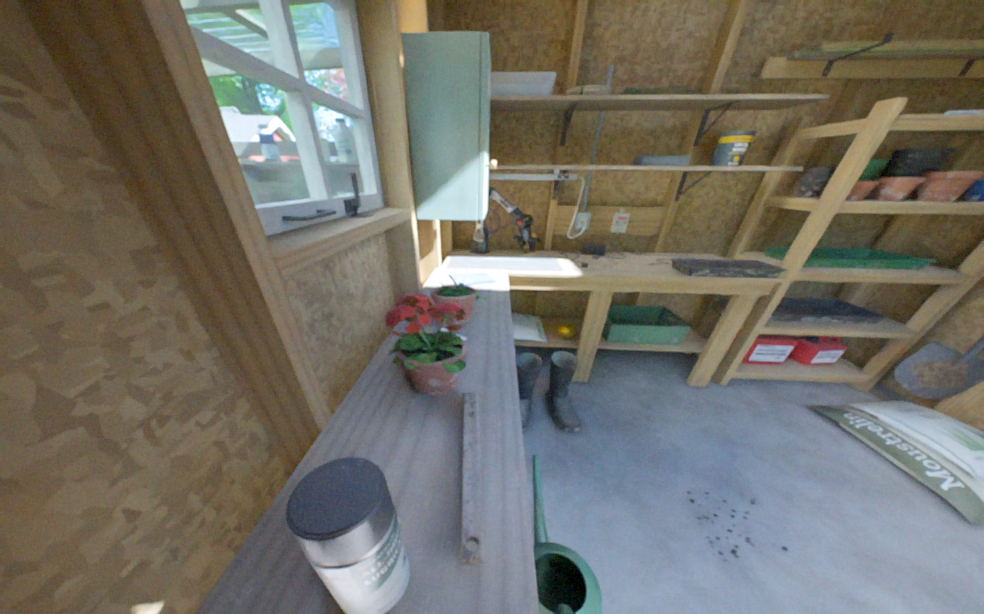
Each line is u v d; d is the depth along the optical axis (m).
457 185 0.927
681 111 1.493
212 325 0.372
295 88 0.497
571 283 1.422
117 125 0.259
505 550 0.327
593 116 1.525
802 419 1.530
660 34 1.350
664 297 2.040
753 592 0.887
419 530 0.344
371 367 0.638
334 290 0.677
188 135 0.260
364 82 0.738
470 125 0.841
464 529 0.321
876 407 1.409
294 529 0.194
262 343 0.383
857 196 1.265
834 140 1.448
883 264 1.417
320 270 0.619
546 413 1.555
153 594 0.331
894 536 1.030
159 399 0.327
